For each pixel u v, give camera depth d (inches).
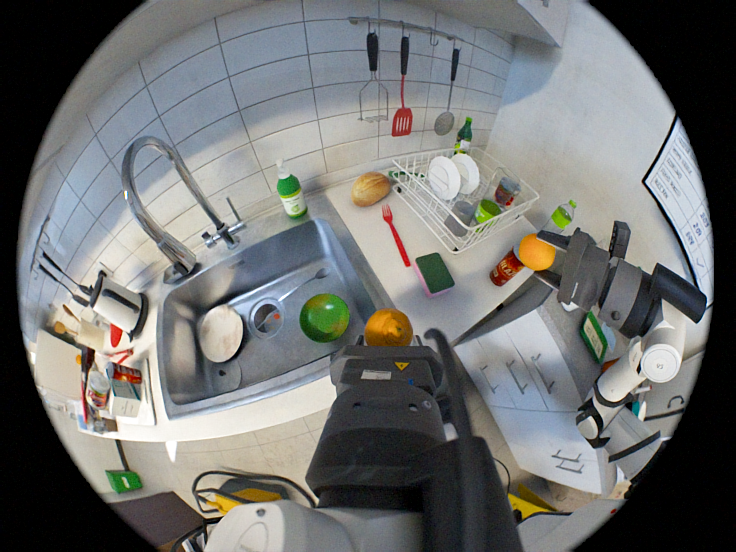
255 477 24.99
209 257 19.69
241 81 9.95
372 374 6.07
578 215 19.42
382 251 19.35
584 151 13.31
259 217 22.71
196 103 9.04
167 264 19.19
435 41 11.68
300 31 7.96
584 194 16.80
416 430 3.10
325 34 9.06
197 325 22.01
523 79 14.98
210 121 11.40
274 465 29.32
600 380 5.34
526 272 17.66
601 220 15.17
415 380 5.60
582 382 10.26
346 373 6.16
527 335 19.27
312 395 12.81
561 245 7.11
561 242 7.19
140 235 13.96
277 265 24.74
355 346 7.89
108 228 9.47
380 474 2.10
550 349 15.67
